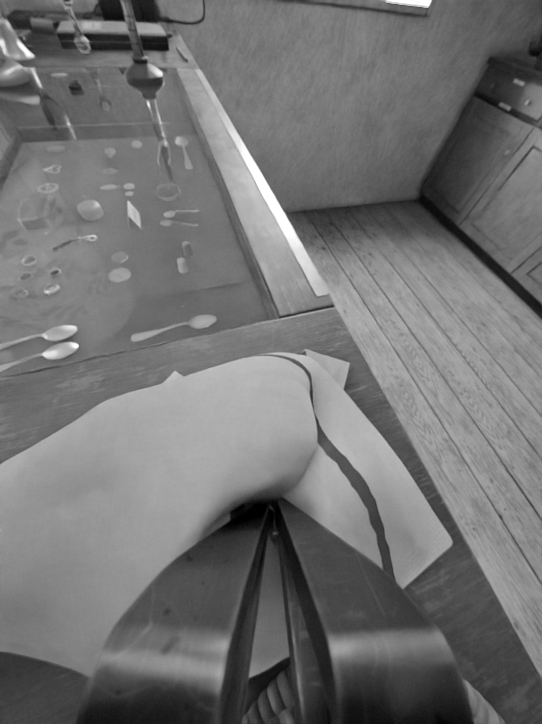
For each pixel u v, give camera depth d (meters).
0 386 0.176
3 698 0.106
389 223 1.947
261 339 0.216
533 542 0.924
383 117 1.543
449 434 1.114
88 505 0.078
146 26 0.713
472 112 1.576
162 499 0.070
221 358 0.203
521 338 1.448
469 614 0.134
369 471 0.137
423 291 1.581
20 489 0.080
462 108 1.639
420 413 1.154
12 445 0.158
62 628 0.078
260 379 0.111
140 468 0.079
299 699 0.054
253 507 0.091
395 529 0.137
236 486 0.072
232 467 0.073
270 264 0.265
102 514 0.077
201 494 0.068
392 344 1.345
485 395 1.232
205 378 0.107
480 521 0.947
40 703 0.107
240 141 0.413
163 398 0.095
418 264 1.716
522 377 1.306
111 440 0.085
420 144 1.766
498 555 0.895
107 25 0.683
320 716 0.052
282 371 0.123
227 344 0.210
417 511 0.153
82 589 0.075
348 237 1.806
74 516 0.078
